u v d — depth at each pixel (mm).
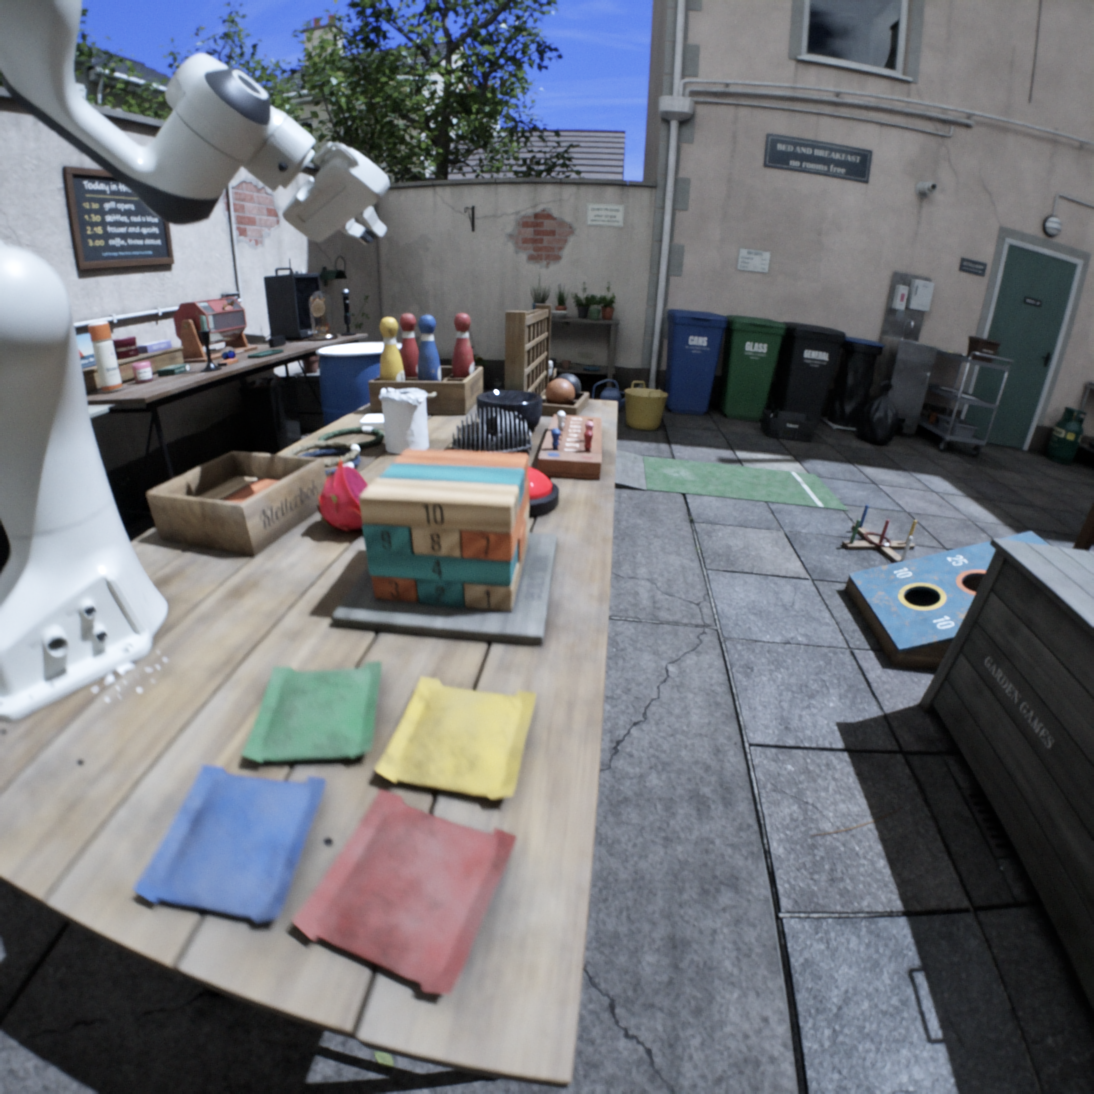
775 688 1493
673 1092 631
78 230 1728
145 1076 563
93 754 345
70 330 324
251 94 414
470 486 507
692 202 4126
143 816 306
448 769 356
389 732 400
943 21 2909
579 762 382
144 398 1604
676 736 1331
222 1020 674
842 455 3739
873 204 3843
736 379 4334
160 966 232
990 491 3251
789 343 4201
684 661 1604
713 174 3978
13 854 257
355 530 711
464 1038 215
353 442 1077
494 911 278
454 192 4347
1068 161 3201
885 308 4263
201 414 2791
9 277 257
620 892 955
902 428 4771
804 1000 743
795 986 768
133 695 407
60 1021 595
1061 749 845
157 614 497
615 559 2170
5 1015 572
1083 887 698
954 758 1217
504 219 4422
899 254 4004
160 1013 660
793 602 1912
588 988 788
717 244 4271
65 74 301
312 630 510
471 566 507
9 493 351
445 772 354
